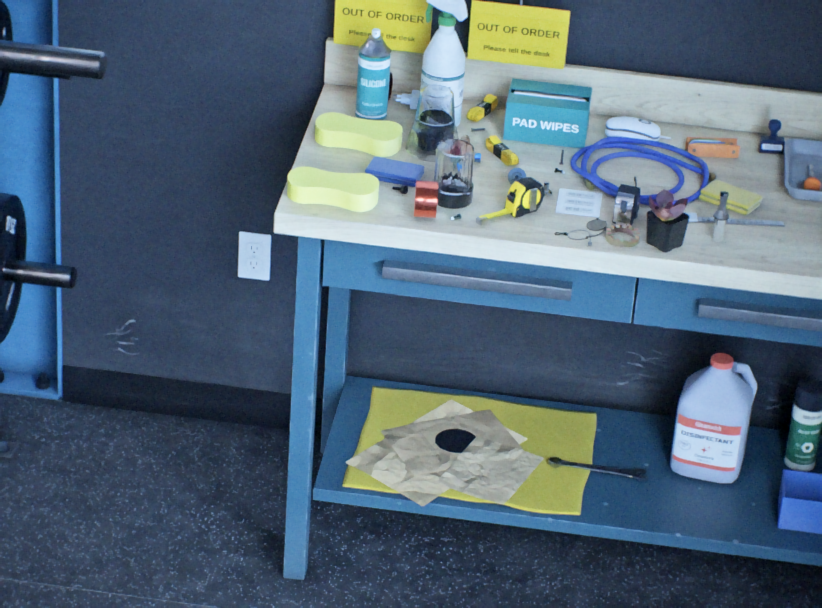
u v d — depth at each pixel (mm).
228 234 5414
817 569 5315
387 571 5217
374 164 4821
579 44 5068
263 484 5462
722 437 5174
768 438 5399
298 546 5127
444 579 5205
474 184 4821
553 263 4644
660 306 4723
